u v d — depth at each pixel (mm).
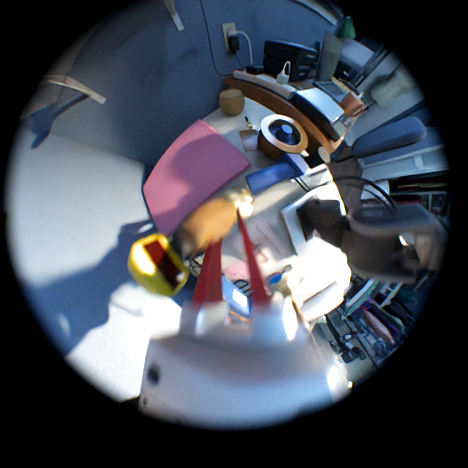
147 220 231
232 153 165
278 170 123
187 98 201
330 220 70
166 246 66
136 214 197
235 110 144
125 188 186
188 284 200
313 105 72
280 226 164
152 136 263
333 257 119
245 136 167
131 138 181
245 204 138
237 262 188
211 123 183
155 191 221
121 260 85
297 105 107
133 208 195
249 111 158
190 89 165
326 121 75
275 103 148
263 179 130
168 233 215
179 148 194
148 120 181
